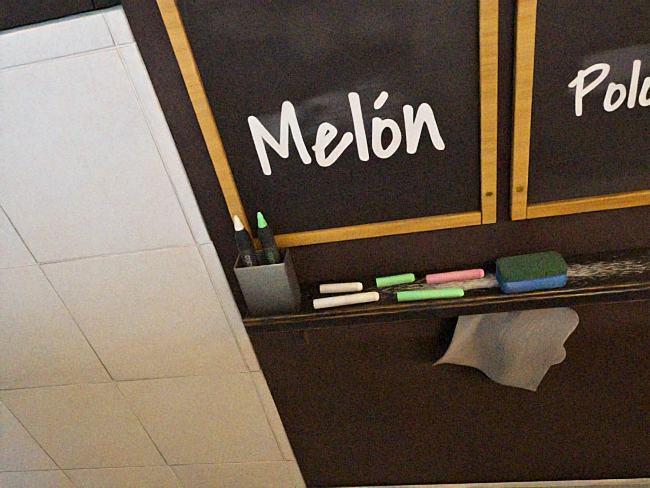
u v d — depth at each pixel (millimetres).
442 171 526
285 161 534
